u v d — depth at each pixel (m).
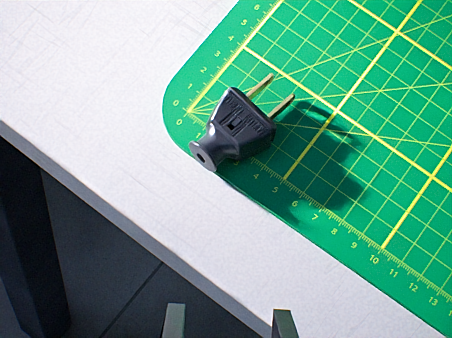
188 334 1.208
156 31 0.504
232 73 0.496
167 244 0.468
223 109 0.473
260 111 0.475
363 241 0.472
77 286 1.218
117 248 1.238
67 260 1.228
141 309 1.214
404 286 0.466
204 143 0.469
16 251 0.863
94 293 1.217
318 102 0.495
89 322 1.204
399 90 0.500
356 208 0.478
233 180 0.478
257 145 0.474
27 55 0.495
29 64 0.493
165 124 0.485
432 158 0.489
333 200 0.478
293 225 0.473
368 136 0.491
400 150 0.489
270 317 0.460
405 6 0.517
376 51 0.507
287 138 0.487
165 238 0.469
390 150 0.489
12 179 0.752
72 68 0.494
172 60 0.500
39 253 0.917
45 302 1.034
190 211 0.474
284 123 0.490
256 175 0.480
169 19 0.507
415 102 0.499
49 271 0.979
